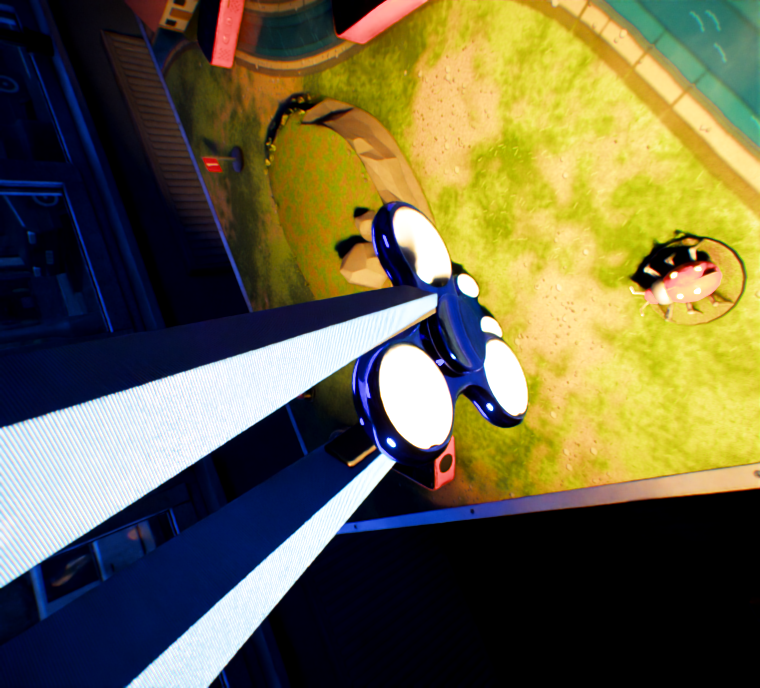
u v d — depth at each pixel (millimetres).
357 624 1464
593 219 342
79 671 69
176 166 1722
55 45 1595
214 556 85
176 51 848
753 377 289
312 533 94
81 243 1538
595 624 1505
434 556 1711
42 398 51
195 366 62
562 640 1627
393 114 472
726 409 304
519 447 443
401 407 95
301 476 102
